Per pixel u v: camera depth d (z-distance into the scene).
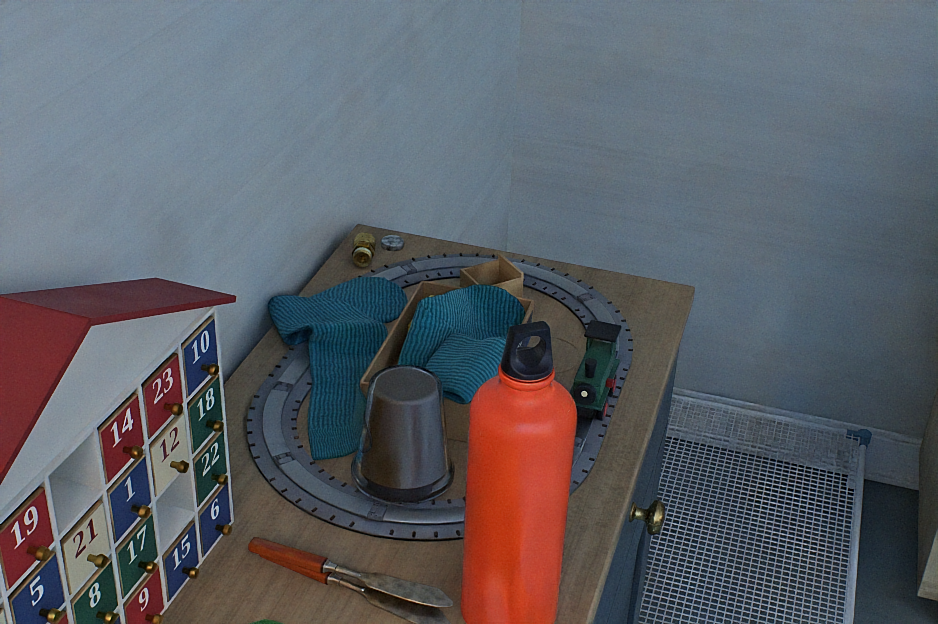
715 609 1.898
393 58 1.561
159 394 0.890
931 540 1.941
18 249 0.885
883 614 2.083
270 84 1.231
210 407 0.970
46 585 0.803
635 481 1.139
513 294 1.339
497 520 0.894
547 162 2.265
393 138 1.619
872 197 2.121
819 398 2.345
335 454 1.131
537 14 2.132
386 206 1.645
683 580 2.129
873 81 2.024
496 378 0.889
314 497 1.080
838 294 2.228
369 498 1.082
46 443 0.777
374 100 1.524
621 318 1.338
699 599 1.914
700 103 2.126
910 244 2.143
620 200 2.260
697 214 2.230
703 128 2.147
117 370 0.838
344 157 1.463
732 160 2.160
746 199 2.189
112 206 0.993
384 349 1.209
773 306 2.277
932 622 2.073
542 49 2.161
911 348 2.239
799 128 2.098
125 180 1.005
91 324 0.774
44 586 0.801
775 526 2.251
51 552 0.805
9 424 0.736
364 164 1.533
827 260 2.202
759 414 2.313
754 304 2.286
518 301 1.288
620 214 2.274
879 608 2.094
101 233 0.985
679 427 2.451
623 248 2.307
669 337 1.320
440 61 1.751
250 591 0.992
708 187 2.198
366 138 1.522
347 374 1.234
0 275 0.871
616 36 2.111
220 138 1.150
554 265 1.436
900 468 2.352
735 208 2.203
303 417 1.181
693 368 2.392
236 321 1.260
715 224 2.230
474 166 2.037
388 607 0.979
